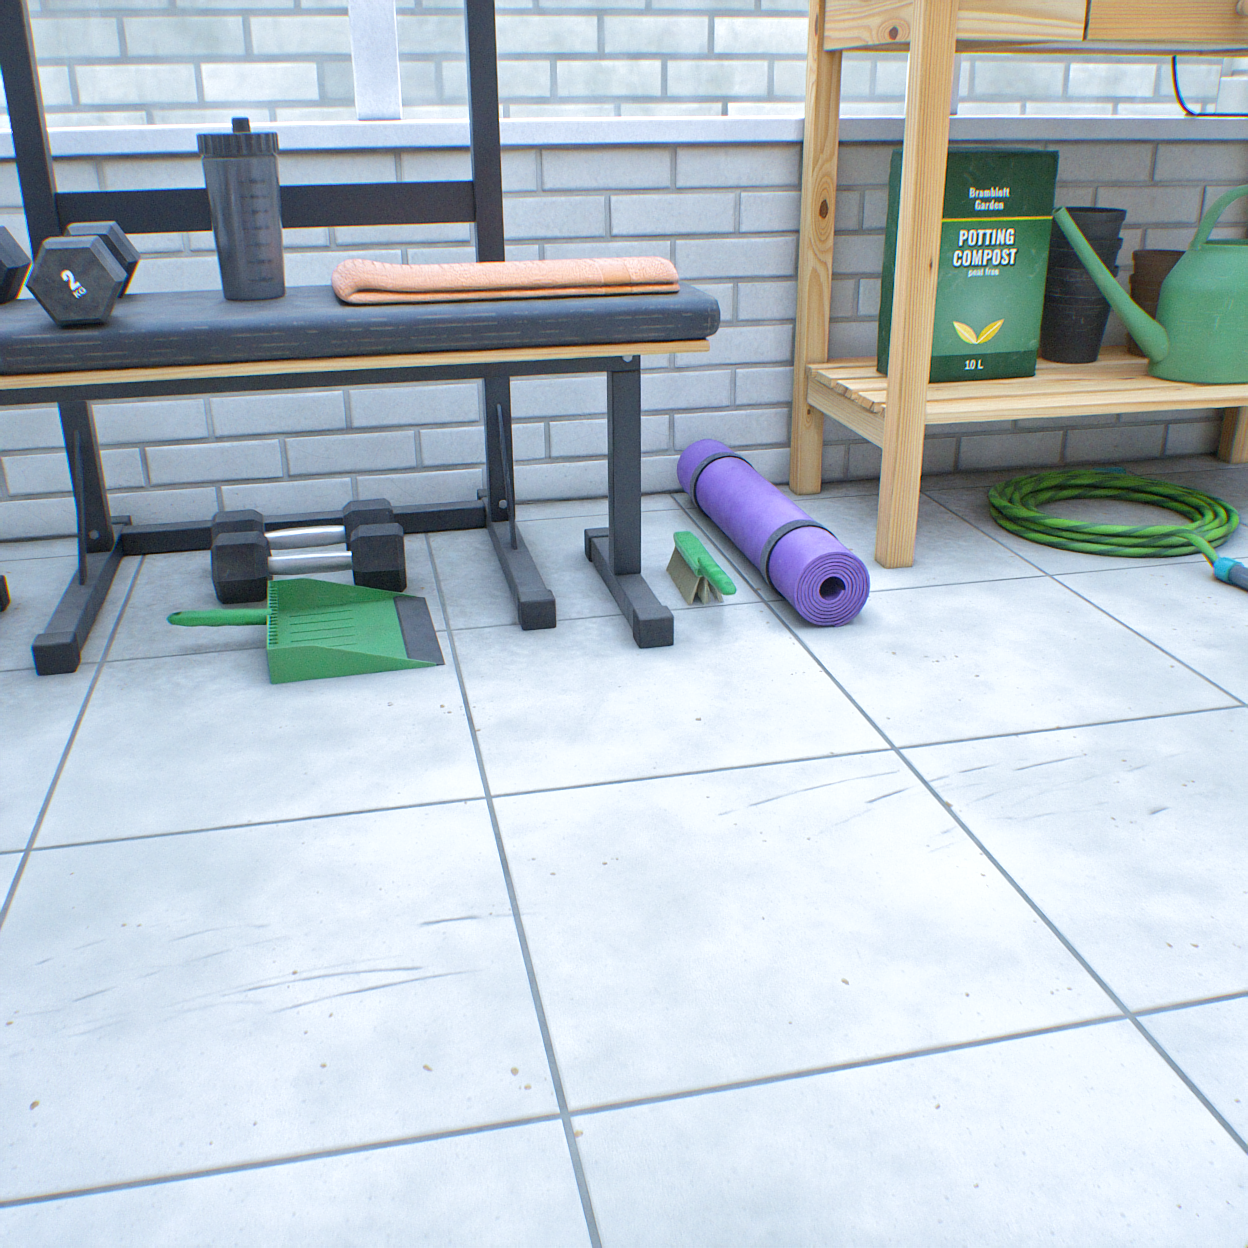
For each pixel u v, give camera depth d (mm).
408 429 2121
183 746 1387
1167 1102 879
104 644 1652
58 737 1408
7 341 1371
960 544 1997
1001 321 1989
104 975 1020
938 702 1474
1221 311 1947
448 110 3355
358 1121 871
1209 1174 818
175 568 1922
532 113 3404
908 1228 783
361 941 1061
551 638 1659
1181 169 2242
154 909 1104
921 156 1666
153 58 3155
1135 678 1530
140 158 1873
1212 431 2465
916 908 1098
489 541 2027
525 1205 803
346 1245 775
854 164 2111
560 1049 938
